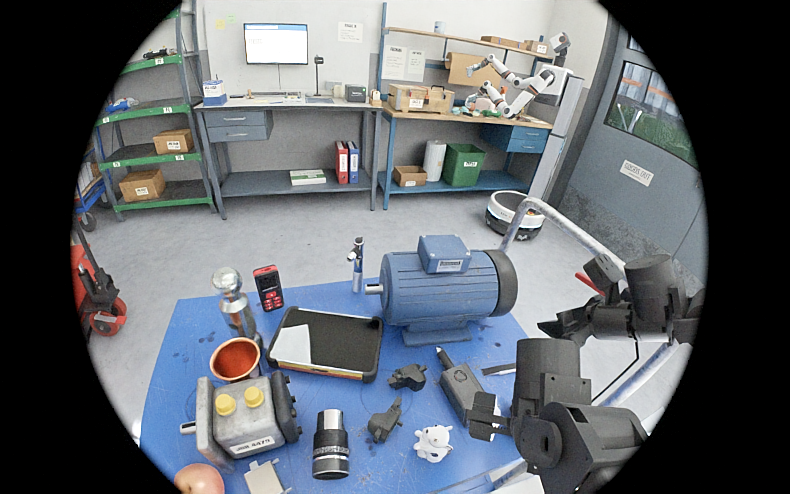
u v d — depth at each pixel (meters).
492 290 0.567
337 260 2.011
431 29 2.358
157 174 2.209
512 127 2.540
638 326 0.332
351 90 2.092
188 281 1.696
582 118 2.423
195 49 1.924
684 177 1.704
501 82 2.816
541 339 0.252
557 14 2.425
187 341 0.556
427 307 0.549
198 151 2.043
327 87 2.358
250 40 1.957
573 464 0.147
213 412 0.357
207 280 1.724
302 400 0.491
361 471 0.407
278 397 0.386
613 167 2.309
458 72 2.430
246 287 1.714
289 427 0.377
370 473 0.406
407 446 0.445
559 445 0.163
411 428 0.470
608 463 0.129
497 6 2.349
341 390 0.515
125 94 1.935
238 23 1.927
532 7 2.409
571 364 0.236
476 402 0.363
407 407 0.500
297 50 2.096
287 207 2.566
